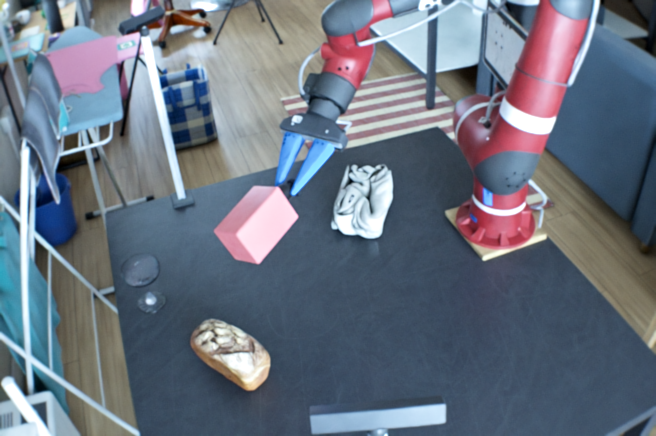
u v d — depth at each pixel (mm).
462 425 1110
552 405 1122
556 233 2610
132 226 1644
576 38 977
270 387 1212
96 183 2438
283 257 1511
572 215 2697
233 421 1152
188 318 1370
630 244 2516
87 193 3078
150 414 1169
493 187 1178
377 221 1517
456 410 1138
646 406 1087
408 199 1658
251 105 3673
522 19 1151
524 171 1134
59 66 2239
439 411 726
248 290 1430
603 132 2462
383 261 1477
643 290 2298
